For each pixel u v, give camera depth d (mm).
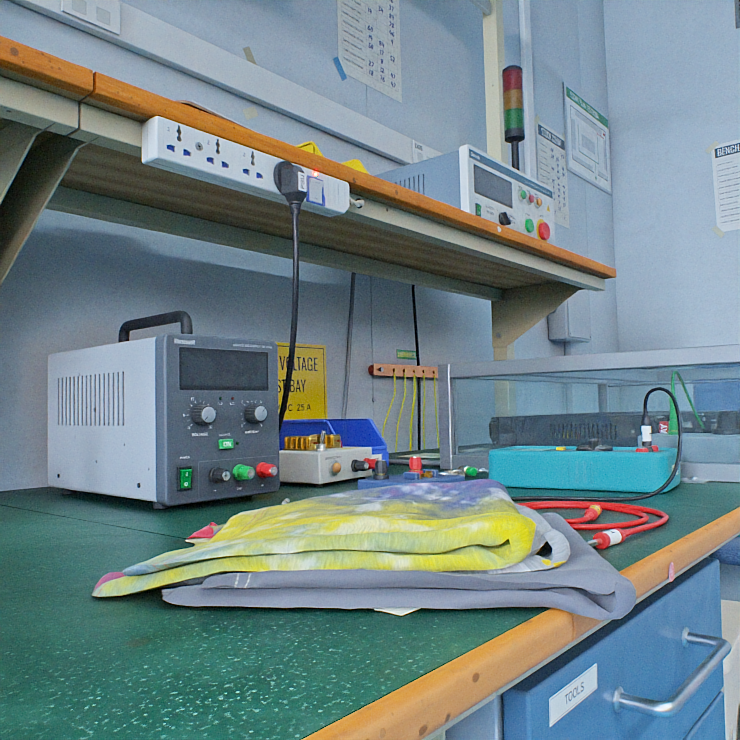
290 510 457
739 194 2249
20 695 216
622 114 2507
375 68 1479
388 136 1475
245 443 670
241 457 666
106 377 684
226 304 1143
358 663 239
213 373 646
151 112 627
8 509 650
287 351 1240
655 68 2434
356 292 1398
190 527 530
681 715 581
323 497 486
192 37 1093
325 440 865
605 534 420
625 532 442
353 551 317
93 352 704
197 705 207
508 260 1182
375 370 1394
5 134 647
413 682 223
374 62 1478
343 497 479
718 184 2291
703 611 644
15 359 879
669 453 684
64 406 746
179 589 313
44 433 903
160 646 260
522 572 325
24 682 227
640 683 510
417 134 1590
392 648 254
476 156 1152
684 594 601
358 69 1435
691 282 2341
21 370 884
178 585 338
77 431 724
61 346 926
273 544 318
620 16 2519
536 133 2068
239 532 428
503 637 264
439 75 1674
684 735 585
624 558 392
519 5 2017
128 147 643
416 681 223
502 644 258
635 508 566
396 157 1495
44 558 424
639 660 510
